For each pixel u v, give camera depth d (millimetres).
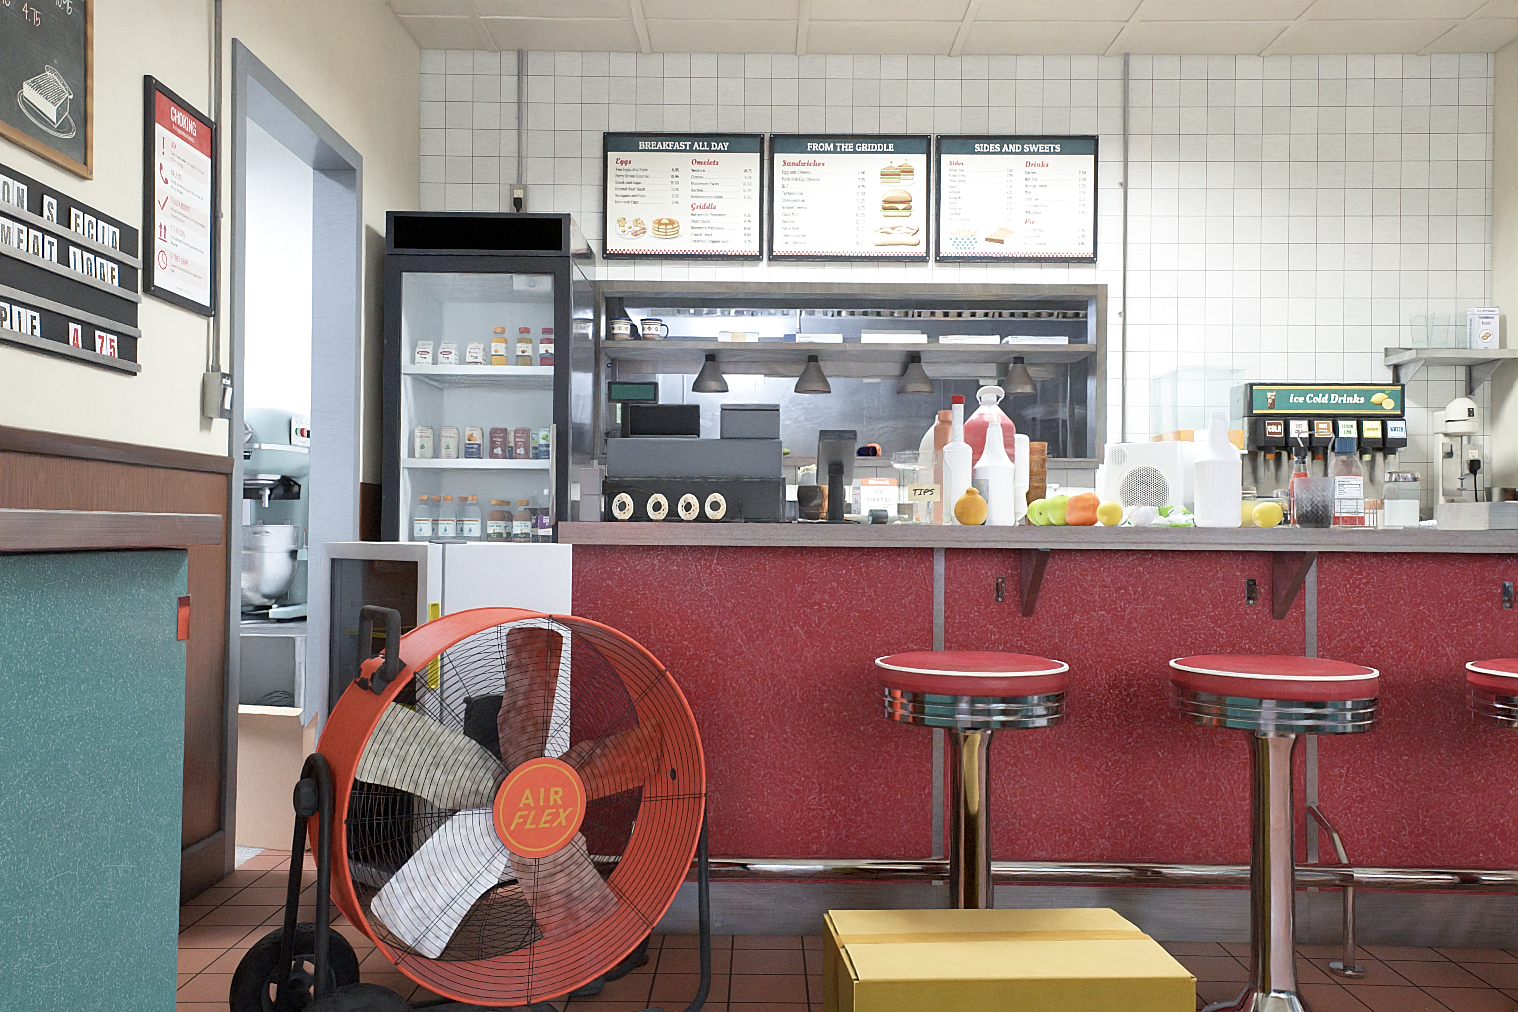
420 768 2133
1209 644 2809
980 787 2310
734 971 2588
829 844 2802
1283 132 5072
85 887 1433
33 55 2400
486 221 4357
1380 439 4702
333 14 4064
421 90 5076
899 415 8185
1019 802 2803
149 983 1586
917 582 2812
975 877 2305
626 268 5063
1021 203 5030
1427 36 4903
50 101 2454
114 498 2714
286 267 5063
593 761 2191
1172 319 5059
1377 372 5055
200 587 3125
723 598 2811
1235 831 2802
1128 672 2808
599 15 4720
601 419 5080
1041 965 1811
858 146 5035
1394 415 4781
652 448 2833
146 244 2831
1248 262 5063
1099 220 5066
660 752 2448
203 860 3135
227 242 3269
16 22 2349
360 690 2143
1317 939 2818
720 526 2624
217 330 3157
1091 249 5027
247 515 5045
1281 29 4826
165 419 2938
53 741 1364
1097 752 2805
